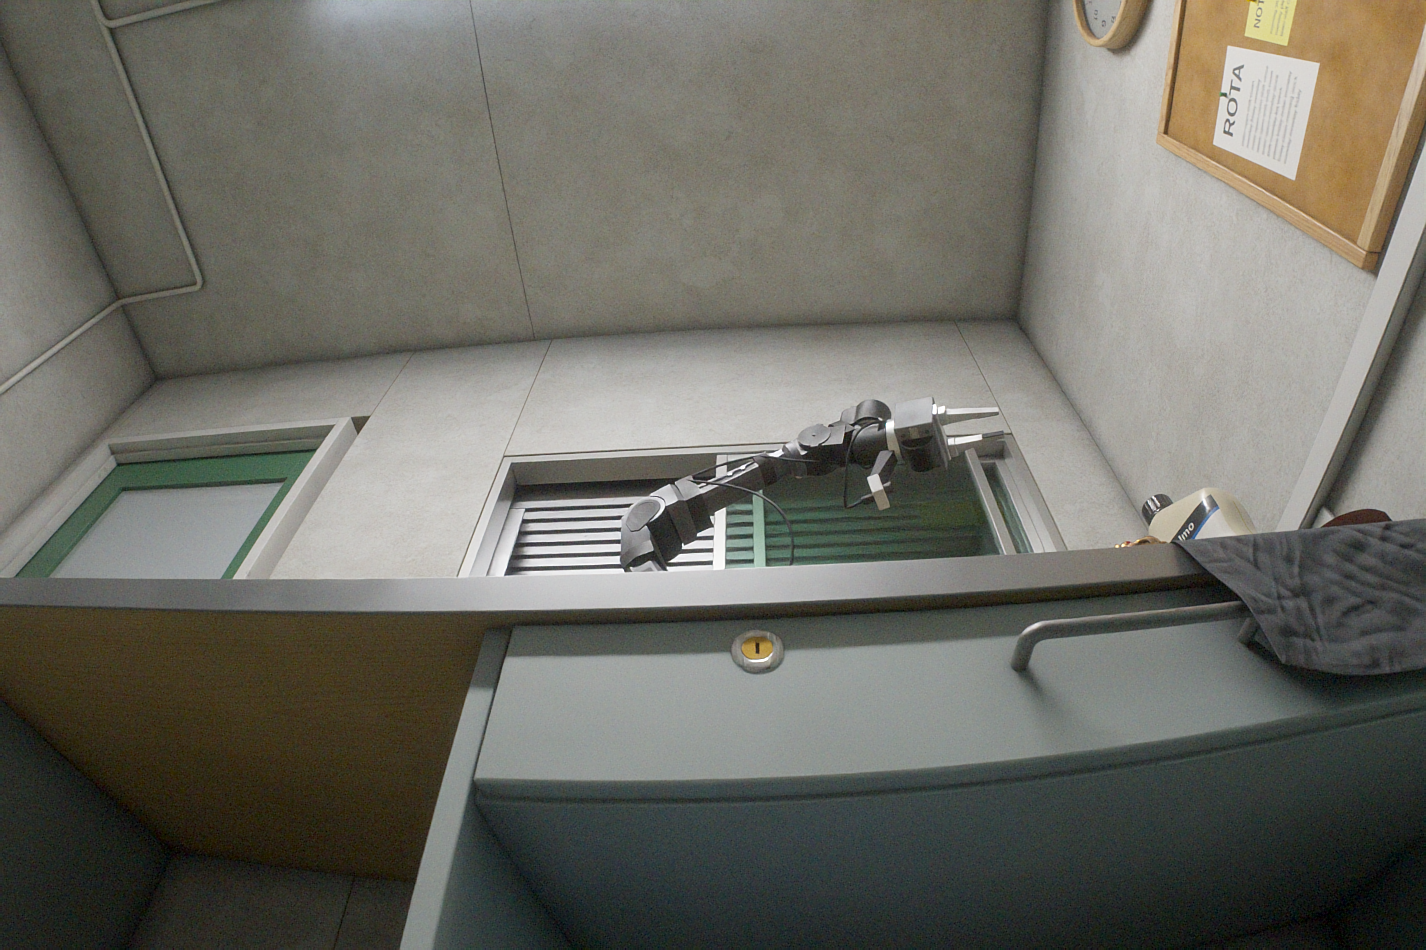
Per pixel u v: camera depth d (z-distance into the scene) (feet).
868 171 5.810
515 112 5.480
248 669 1.934
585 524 5.191
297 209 5.870
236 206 5.806
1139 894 1.904
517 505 5.300
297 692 1.992
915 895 1.765
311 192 5.785
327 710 2.041
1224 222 3.234
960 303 6.526
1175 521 2.439
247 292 6.329
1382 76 2.015
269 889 2.784
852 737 1.474
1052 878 1.753
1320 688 1.422
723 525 4.643
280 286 6.312
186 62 4.999
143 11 4.718
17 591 1.839
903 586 1.741
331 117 5.401
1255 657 1.518
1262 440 3.103
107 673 1.995
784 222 6.087
